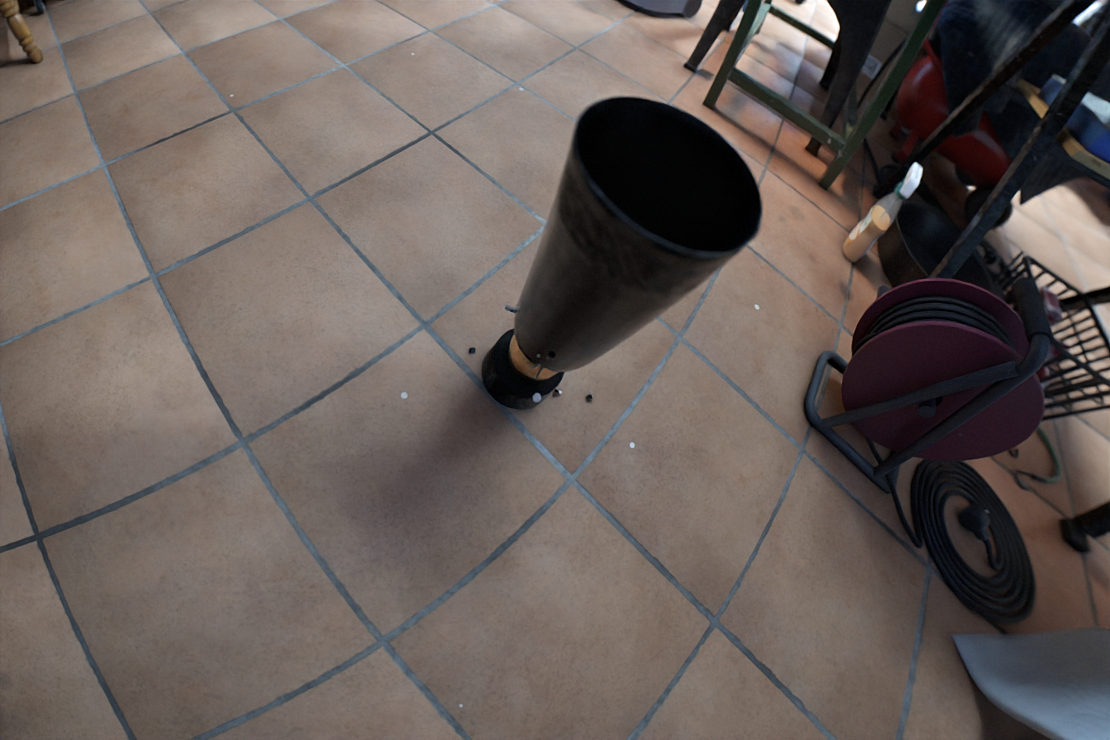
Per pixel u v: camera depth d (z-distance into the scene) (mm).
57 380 580
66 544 401
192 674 289
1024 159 212
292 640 325
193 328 654
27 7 1560
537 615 312
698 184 343
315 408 556
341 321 656
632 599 293
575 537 377
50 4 1580
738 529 310
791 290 558
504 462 473
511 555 378
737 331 535
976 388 171
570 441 477
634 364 541
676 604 268
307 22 1348
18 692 237
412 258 734
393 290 692
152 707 251
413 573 380
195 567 395
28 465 477
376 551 406
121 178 899
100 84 1157
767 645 184
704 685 181
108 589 363
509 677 259
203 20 1390
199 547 415
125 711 243
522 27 1295
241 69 1175
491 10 1379
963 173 586
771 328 518
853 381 331
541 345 416
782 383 442
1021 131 358
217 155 941
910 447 224
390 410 547
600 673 234
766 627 200
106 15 1466
